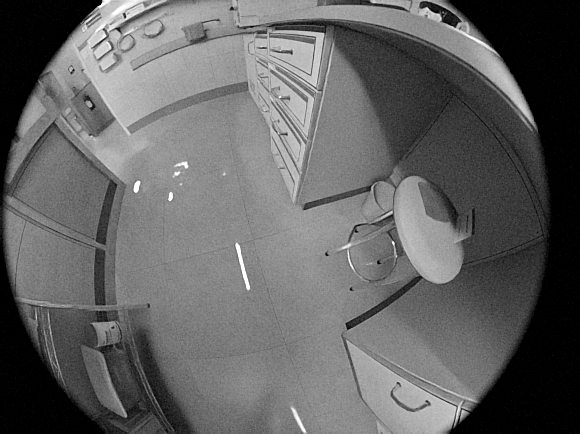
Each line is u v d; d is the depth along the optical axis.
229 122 1.318
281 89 0.449
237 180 1.007
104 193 0.753
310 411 0.408
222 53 1.095
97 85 0.587
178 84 1.234
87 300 0.392
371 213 0.801
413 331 0.289
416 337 0.254
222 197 0.953
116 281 0.685
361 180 0.772
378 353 0.293
